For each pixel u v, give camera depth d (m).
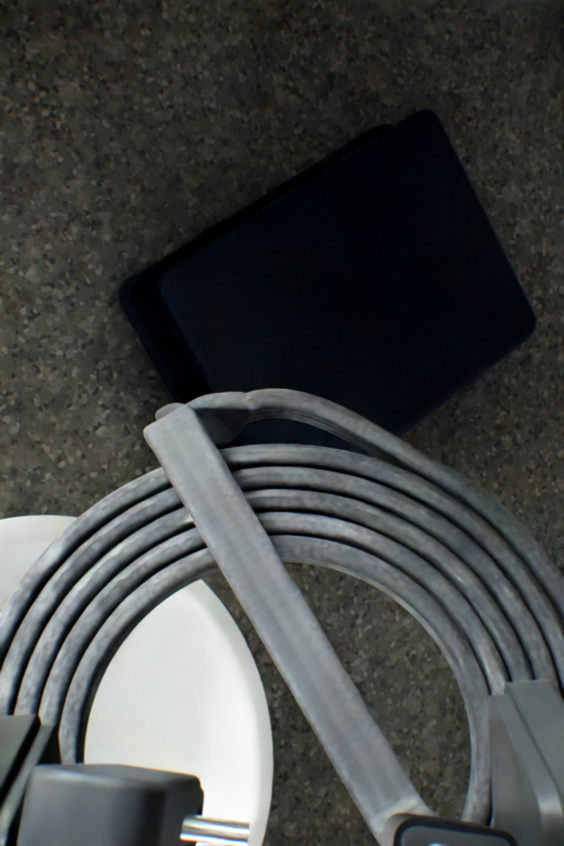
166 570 0.246
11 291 0.407
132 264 0.426
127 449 0.422
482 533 0.247
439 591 0.245
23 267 0.409
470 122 0.491
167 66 0.435
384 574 0.246
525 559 0.247
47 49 0.416
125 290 0.421
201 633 0.387
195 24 0.440
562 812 0.147
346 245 0.433
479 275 0.458
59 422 0.412
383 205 0.441
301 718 0.447
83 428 0.416
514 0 0.503
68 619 0.244
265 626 0.237
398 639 0.466
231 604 0.437
